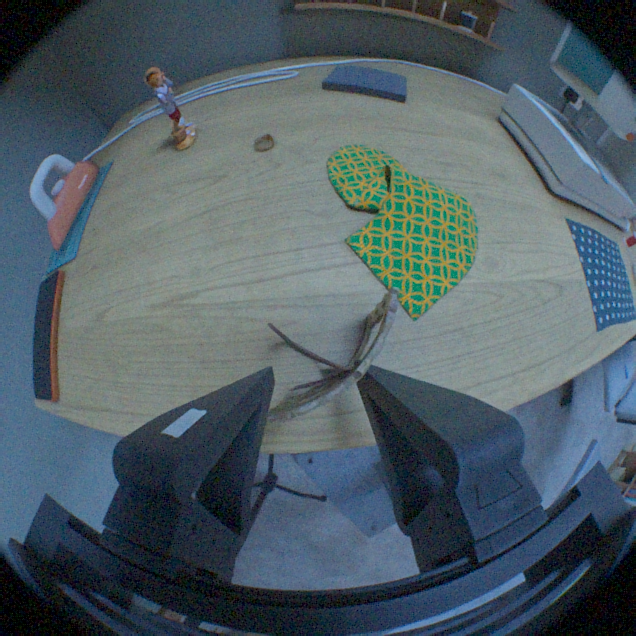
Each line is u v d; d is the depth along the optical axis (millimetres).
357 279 151
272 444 131
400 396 62
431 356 138
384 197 151
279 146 182
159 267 160
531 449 713
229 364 142
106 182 198
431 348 139
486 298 144
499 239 154
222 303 151
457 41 167
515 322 139
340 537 700
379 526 694
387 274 148
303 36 214
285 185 170
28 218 156
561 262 148
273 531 716
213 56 225
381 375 82
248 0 112
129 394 140
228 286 153
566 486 92
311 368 140
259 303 150
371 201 153
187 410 57
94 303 158
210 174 179
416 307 143
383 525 694
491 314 141
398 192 147
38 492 100
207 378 141
